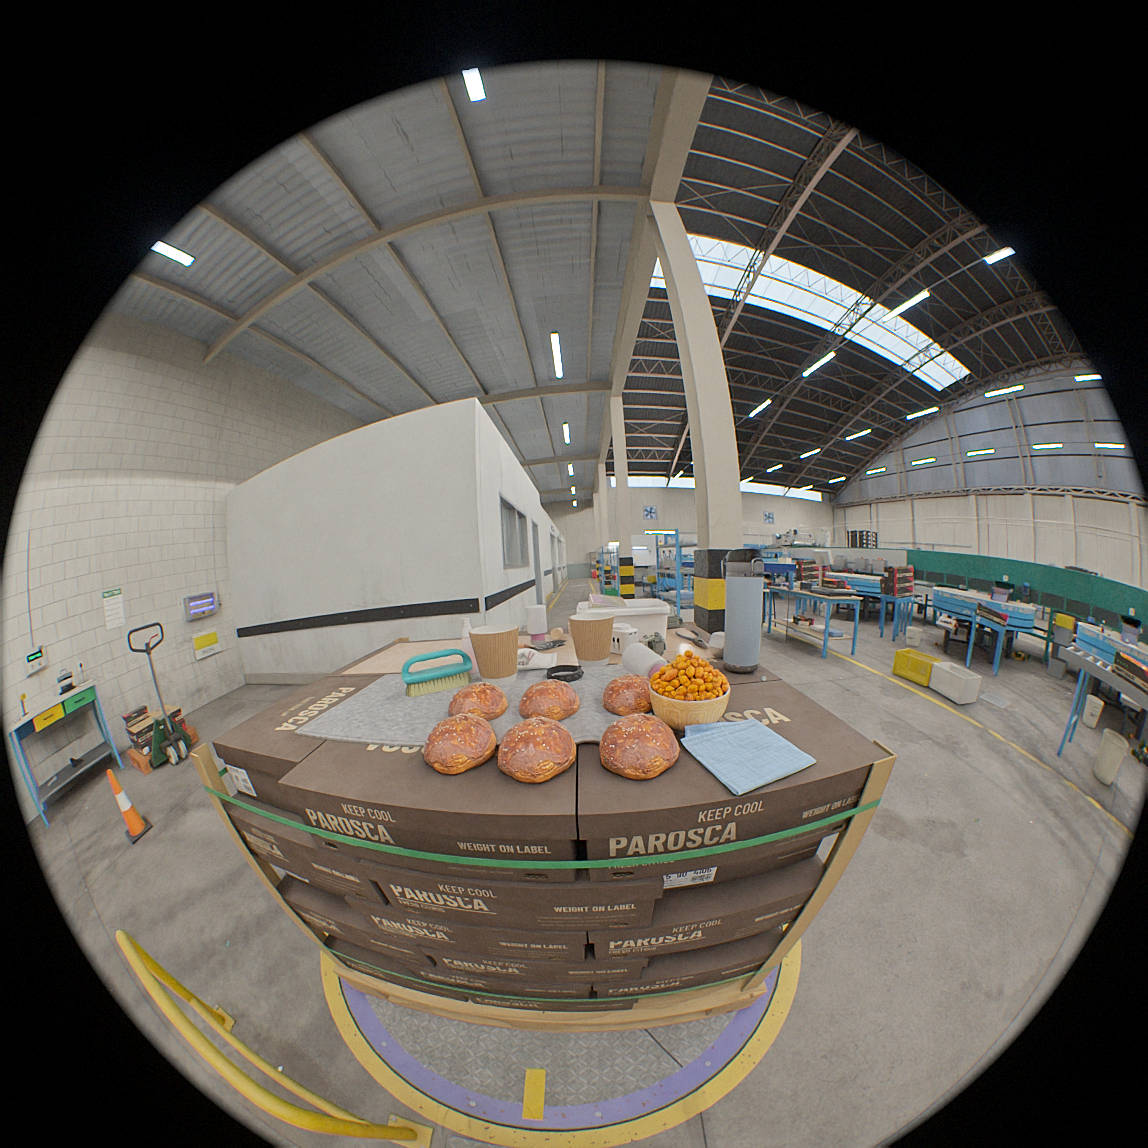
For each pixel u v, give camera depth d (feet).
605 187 3.662
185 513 6.708
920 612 15.701
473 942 1.283
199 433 6.099
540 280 9.414
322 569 10.181
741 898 1.269
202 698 8.321
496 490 12.167
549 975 1.391
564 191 3.764
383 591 10.436
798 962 1.911
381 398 17.384
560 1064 1.294
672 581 27.448
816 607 22.816
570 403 24.525
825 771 1.025
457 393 19.717
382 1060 0.970
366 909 1.230
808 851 1.370
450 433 9.152
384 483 9.500
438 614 10.559
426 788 1.128
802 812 1.055
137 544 4.338
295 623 10.588
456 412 8.962
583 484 57.221
